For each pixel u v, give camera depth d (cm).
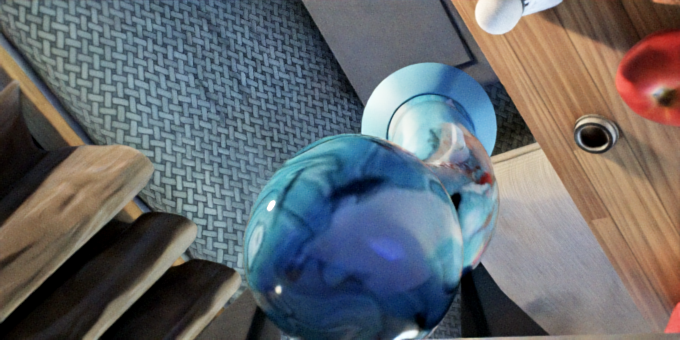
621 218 60.4
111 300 66.2
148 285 70.2
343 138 13.9
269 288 12.5
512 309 14.2
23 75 78.9
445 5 82.8
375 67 92.5
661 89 46.1
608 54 52.1
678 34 45.7
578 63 53.7
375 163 13.2
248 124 90.4
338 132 99.7
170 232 71.8
